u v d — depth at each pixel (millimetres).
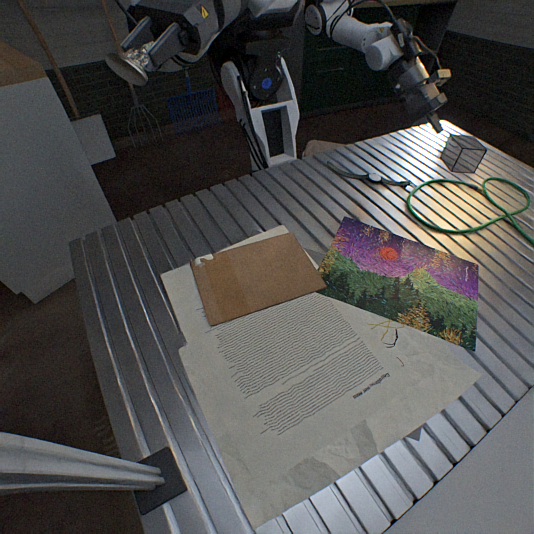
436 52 2724
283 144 901
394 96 2944
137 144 2360
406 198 692
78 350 1256
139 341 464
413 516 302
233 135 2416
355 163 782
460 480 304
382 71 2581
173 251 581
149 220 637
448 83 2992
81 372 1195
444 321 489
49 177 1135
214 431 386
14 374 1176
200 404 407
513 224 640
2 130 936
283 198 681
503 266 569
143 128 2301
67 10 1724
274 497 338
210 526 327
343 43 792
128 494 933
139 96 2289
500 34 2446
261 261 560
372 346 461
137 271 550
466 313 498
